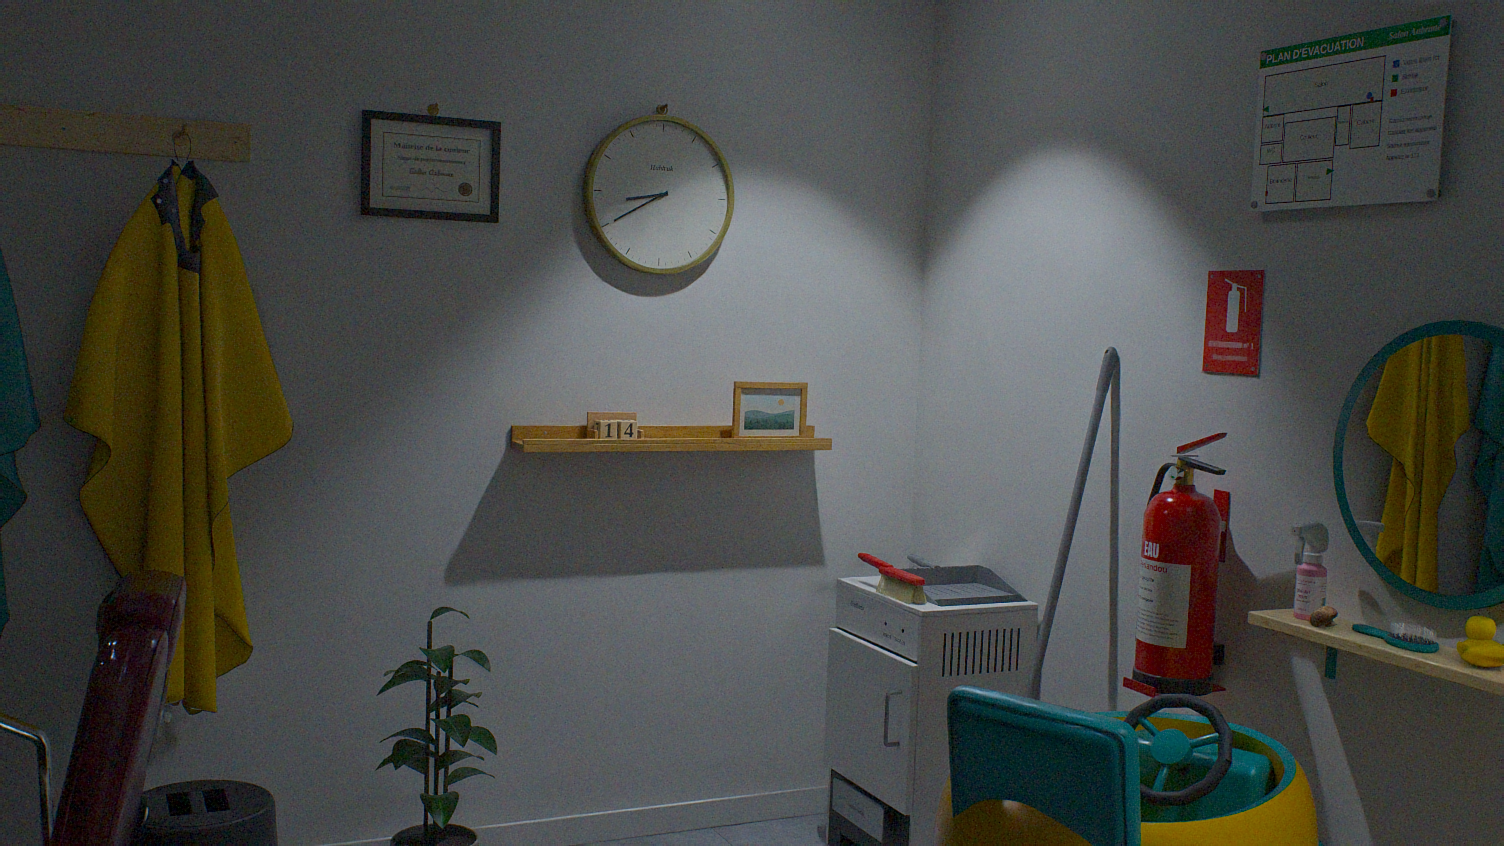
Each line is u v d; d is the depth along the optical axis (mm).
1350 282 2572
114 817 1702
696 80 3541
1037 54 3403
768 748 3794
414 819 3413
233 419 3075
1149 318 3051
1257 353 2769
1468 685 2206
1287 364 2705
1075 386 3275
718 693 3718
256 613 3219
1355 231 2562
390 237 3268
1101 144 3192
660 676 3645
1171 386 2990
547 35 3376
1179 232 2968
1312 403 2651
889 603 3373
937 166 3796
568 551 3513
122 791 1711
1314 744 2647
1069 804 1896
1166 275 3003
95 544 3068
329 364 3237
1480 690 2335
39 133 2937
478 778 3469
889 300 3824
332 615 3290
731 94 3583
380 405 3292
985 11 3596
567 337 3463
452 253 3330
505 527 3441
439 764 3096
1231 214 2835
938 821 2100
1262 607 2762
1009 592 3465
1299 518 2679
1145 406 3062
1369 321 2534
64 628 3058
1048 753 1901
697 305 3596
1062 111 3318
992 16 3569
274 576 3228
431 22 3263
